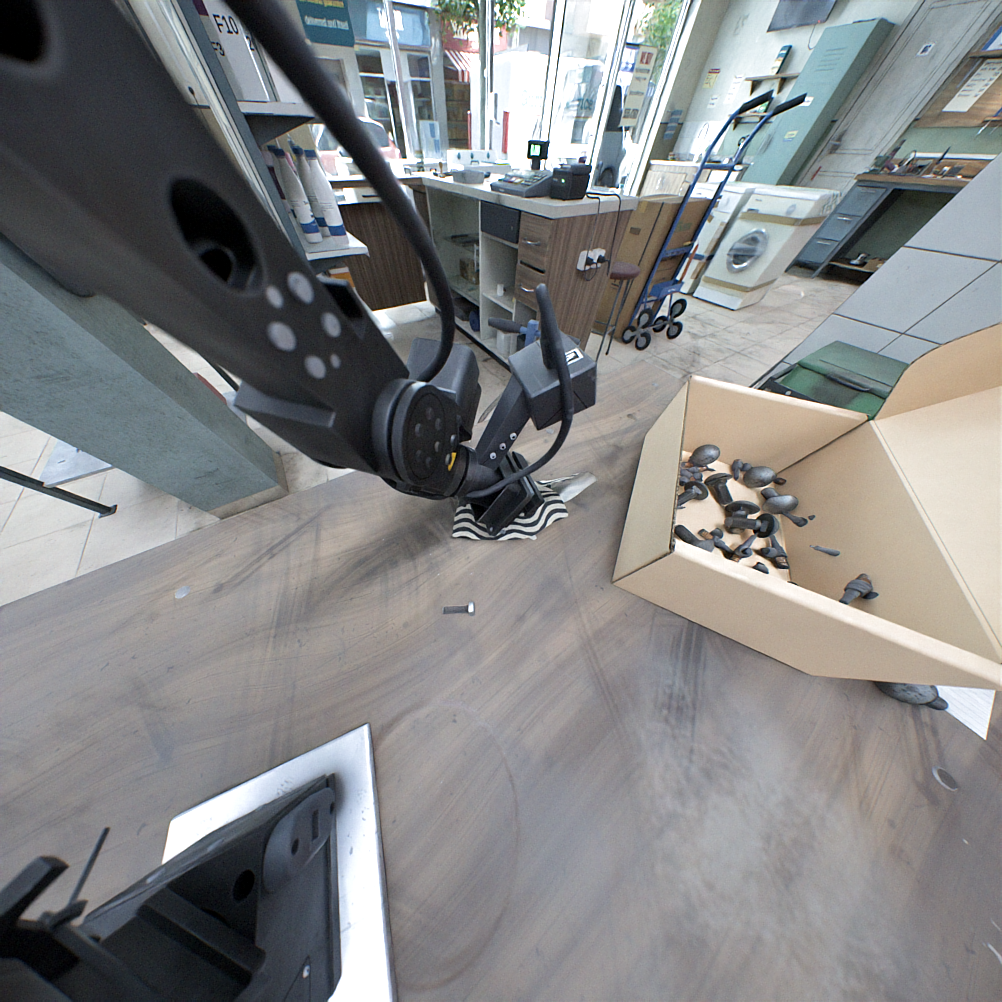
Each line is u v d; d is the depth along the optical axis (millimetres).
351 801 178
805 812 184
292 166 1285
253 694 219
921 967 151
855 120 3112
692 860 171
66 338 681
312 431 95
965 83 2609
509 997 144
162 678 225
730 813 183
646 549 226
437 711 213
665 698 220
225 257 62
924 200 3001
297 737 204
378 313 2802
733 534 306
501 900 162
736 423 328
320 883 149
